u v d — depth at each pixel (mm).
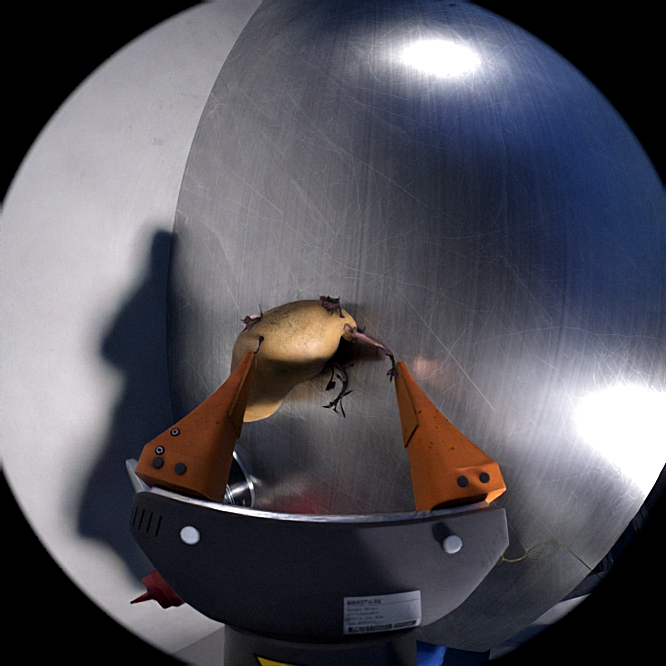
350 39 136
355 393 170
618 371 80
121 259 267
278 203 193
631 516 57
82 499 210
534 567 97
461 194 121
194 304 277
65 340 210
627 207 64
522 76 76
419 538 56
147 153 247
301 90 172
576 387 96
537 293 106
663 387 58
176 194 312
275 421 215
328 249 172
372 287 157
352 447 175
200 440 82
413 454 101
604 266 81
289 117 182
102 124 164
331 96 156
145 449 73
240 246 222
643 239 61
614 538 61
